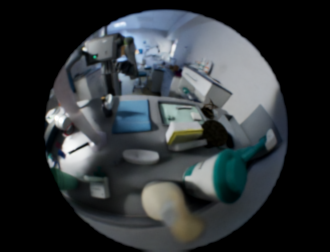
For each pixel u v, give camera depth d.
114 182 0.165
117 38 0.224
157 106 0.375
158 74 1.736
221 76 0.633
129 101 0.373
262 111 0.212
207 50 0.662
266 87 0.172
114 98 0.373
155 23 0.935
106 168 0.181
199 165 0.172
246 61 0.244
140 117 0.325
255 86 0.280
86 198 0.088
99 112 0.293
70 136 0.173
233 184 0.075
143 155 0.222
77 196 0.069
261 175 0.103
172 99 0.479
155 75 1.748
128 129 0.271
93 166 0.166
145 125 0.290
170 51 2.852
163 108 0.397
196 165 0.191
